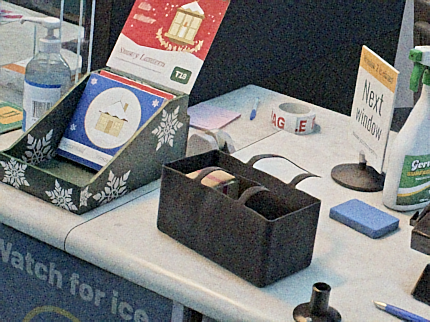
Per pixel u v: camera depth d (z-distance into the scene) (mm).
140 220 1413
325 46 2913
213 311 1257
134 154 1472
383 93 1587
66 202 1403
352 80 3154
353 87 3177
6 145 1577
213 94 2444
